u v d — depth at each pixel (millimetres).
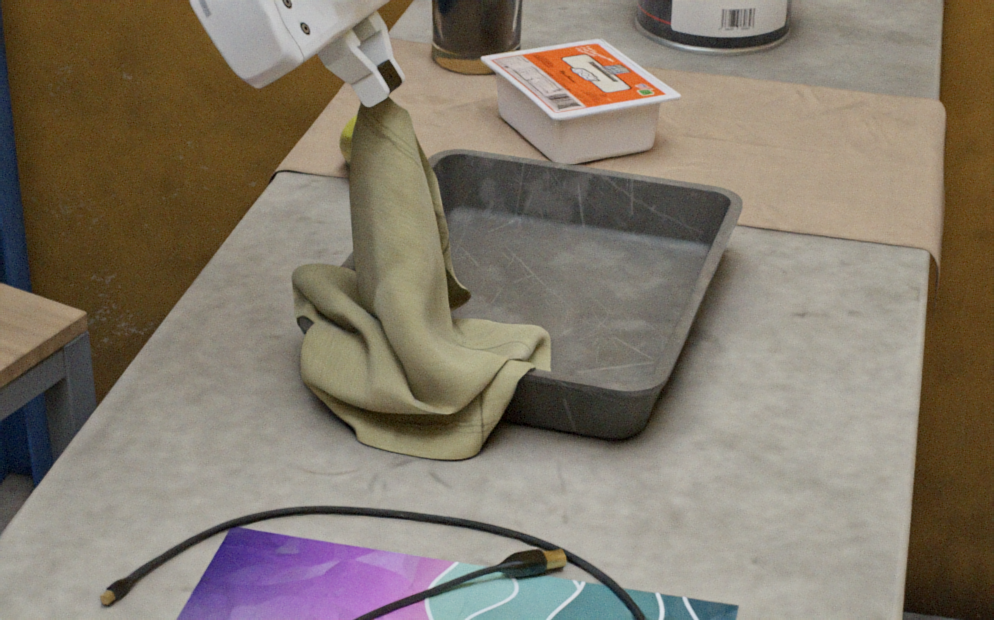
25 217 2409
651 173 1519
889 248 1417
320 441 1180
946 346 2192
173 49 2234
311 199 1472
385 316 1142
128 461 1156
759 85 1683
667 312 1319
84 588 1046
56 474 1143
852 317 1325
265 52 1022
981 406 2221
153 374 1245
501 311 1316
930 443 2263
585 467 1160
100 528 1096
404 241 1132
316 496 1129
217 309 1321
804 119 1620
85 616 1025
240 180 2305
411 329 1131
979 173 2074
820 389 1241
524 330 1254
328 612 1032
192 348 1274
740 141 1575
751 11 1728
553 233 1419
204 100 2260
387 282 1137
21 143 2353
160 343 1279
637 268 1374
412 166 1132
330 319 1226
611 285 1351
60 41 2265
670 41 1757
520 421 1194
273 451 1169
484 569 1054
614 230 1416
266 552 1078
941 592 2369
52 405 1397
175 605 1036
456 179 1437
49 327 1351
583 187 1412
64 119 2320
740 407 1221
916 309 1337
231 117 2263
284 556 1075
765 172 1525
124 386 1231
